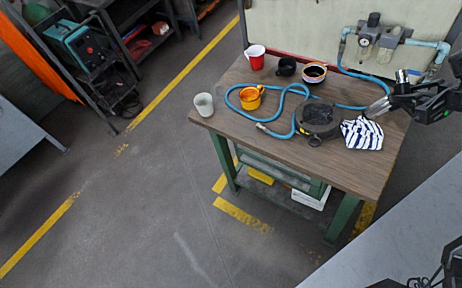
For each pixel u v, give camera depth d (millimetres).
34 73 2616
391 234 952
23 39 1893
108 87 2672
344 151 1046
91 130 2632
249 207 1930
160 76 2920
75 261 1920
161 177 2195
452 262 504
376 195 932
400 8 914
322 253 1685
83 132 2635
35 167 2483
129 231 1979
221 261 1757
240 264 1728
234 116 1238
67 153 2515
